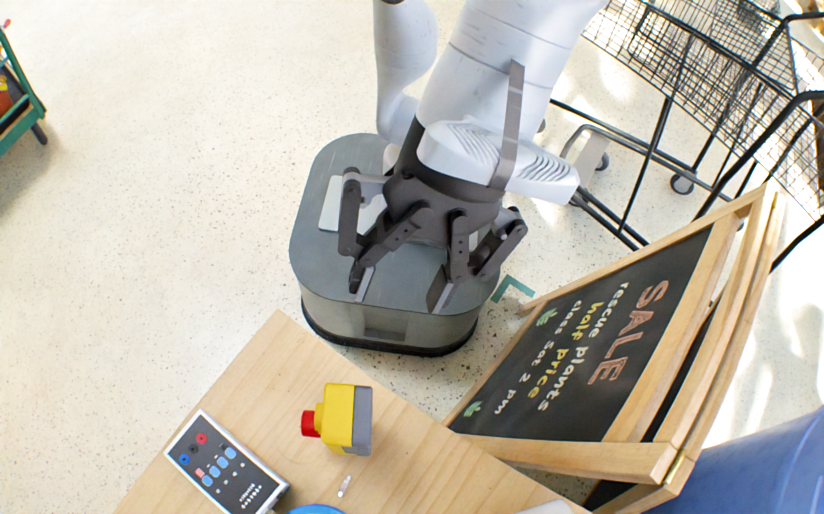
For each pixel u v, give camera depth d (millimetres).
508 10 227
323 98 1665
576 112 1564
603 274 967
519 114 239
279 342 625
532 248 1443
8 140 1239
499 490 557
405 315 1080
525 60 241
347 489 541
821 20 2944
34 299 1173
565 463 516
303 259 1020
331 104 1653
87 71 1690
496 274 1048
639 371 559
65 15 1943
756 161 881
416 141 289
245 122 1582
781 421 1217
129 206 1376
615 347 674
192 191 1425
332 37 1851
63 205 1350
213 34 1829
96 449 1002
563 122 1728
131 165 1454
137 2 1976
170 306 1236
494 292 1360
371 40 1858
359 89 1702
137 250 1305
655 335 595
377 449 571
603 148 1516
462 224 326
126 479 981
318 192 1106
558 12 225
